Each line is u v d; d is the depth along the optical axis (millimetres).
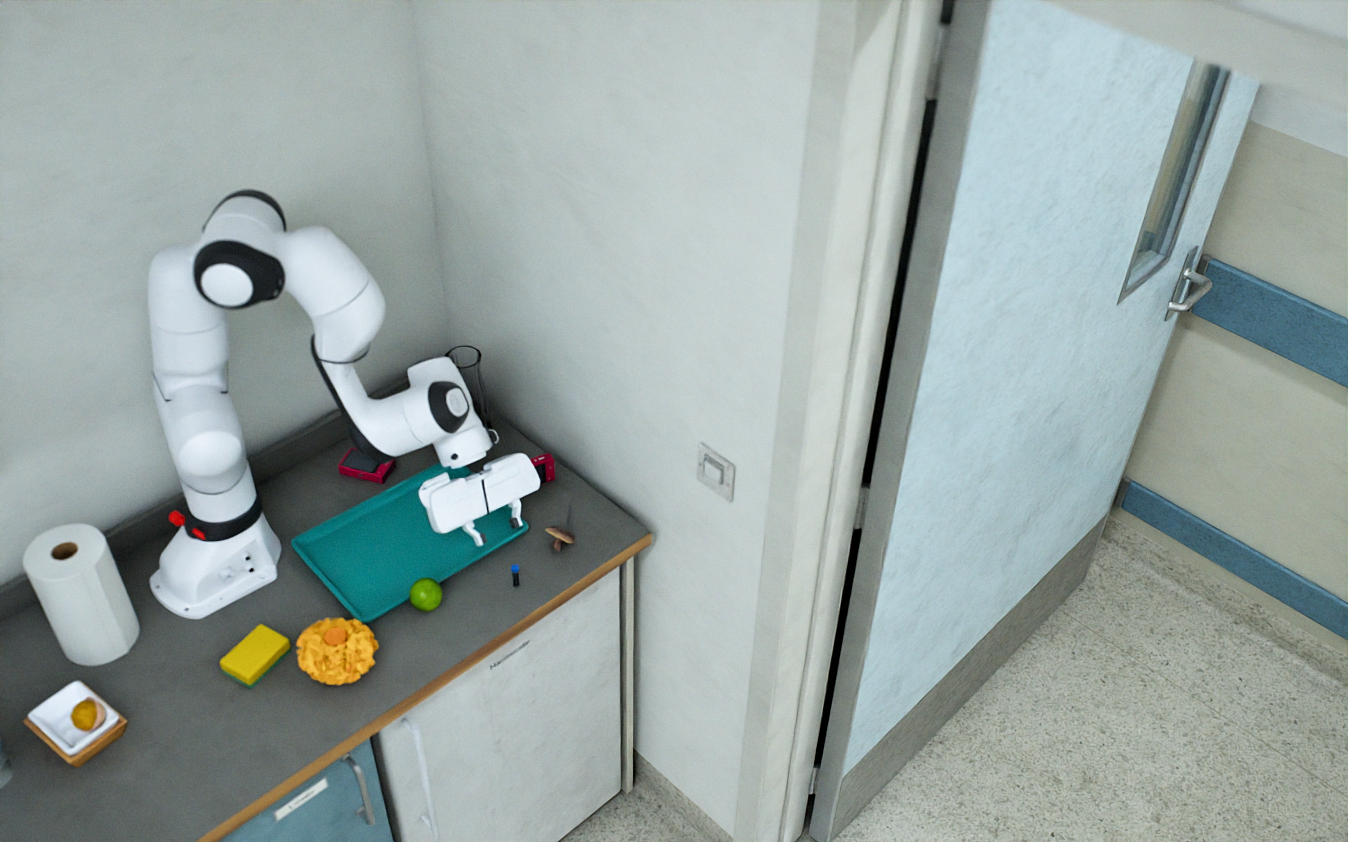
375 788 2151
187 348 1897
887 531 2160
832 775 2665
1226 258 2900
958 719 3113
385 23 2141
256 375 2320
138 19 1841
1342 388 2841
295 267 1834
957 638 2808
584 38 1858
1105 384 2702
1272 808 2948
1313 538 3073
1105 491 3154
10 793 1894
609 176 1969
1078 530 3144
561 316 2265
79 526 2017
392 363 2551
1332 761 3047
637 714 2810
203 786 1910
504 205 2231
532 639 2299
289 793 1988
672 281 1976
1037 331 2232
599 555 2279
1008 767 3014
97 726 1936
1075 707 3148
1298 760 3047
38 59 1769
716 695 2500
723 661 2417
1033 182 1905
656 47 1753
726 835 2757
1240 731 3106
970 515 2455
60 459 2115
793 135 1640
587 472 2462
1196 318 3027
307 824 2063
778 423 1935
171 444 1960
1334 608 3102
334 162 2208
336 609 2172
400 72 2213
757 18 1592
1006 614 3019
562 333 2289
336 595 2169
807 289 1747
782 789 2624
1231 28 1163
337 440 2483
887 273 1832
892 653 2513
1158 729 3105
